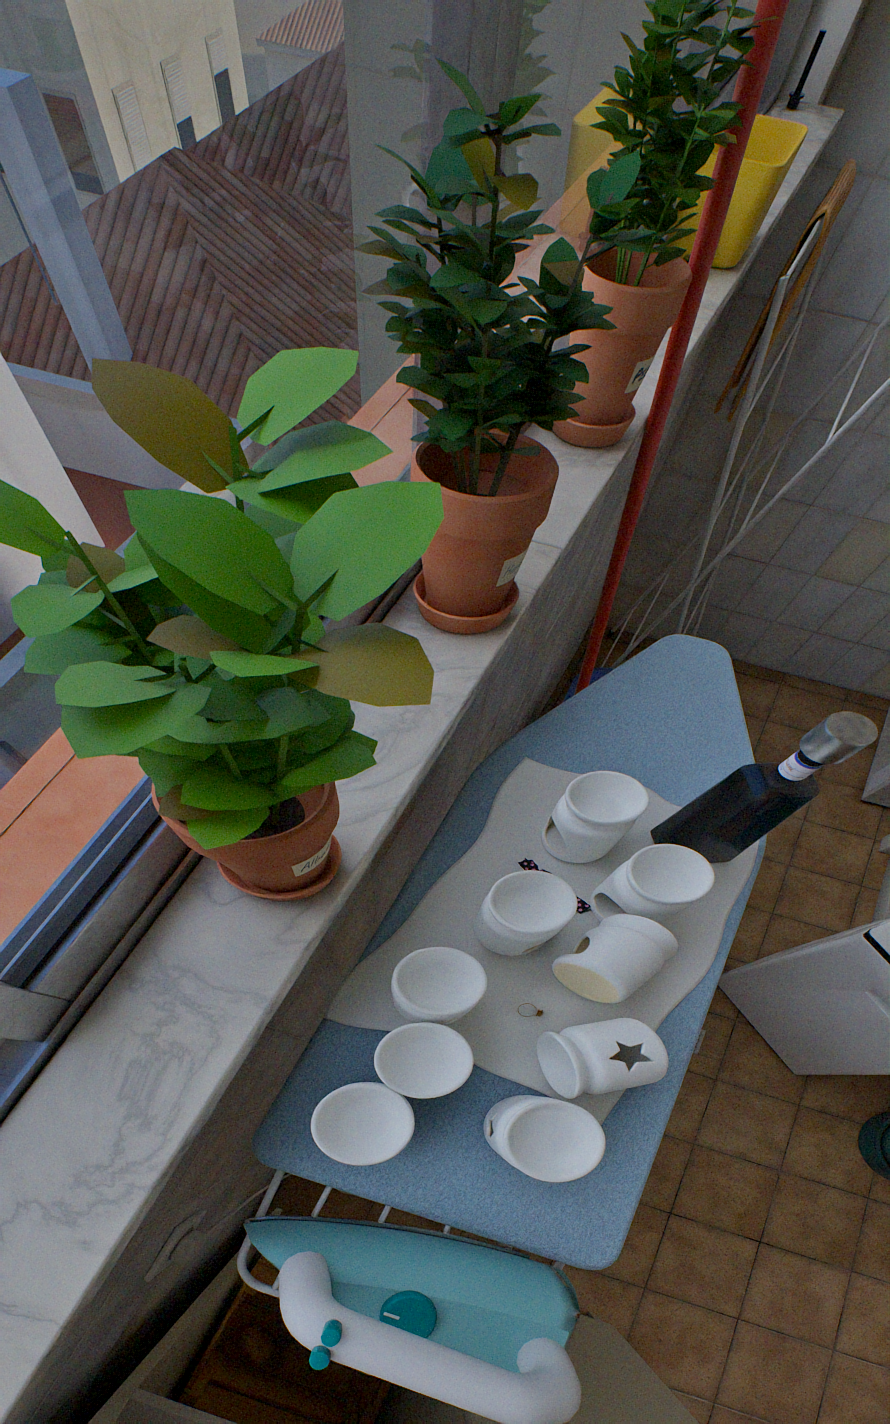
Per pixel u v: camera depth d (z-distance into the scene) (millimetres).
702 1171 1229
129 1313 568
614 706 551
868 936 930
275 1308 1015
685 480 1313
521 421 312
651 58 327
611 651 1711
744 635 1639
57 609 149
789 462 1223
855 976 990
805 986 1109
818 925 1437
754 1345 1124
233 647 132
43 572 175
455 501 322
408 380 285
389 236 247
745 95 352
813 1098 1291
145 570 167
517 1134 353
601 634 756
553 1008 447
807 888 1471
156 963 331
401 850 680
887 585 1398
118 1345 596
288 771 223
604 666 1690
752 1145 1251
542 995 451
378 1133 352
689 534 1422
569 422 486
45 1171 292
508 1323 326
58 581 174
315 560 124
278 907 346
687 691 562
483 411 303
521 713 1154
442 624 417
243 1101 566
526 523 338
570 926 470
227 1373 942
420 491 119
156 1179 293
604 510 823
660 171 347
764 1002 1245
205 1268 923
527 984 453
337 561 123
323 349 141
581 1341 916
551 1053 421
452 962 384
